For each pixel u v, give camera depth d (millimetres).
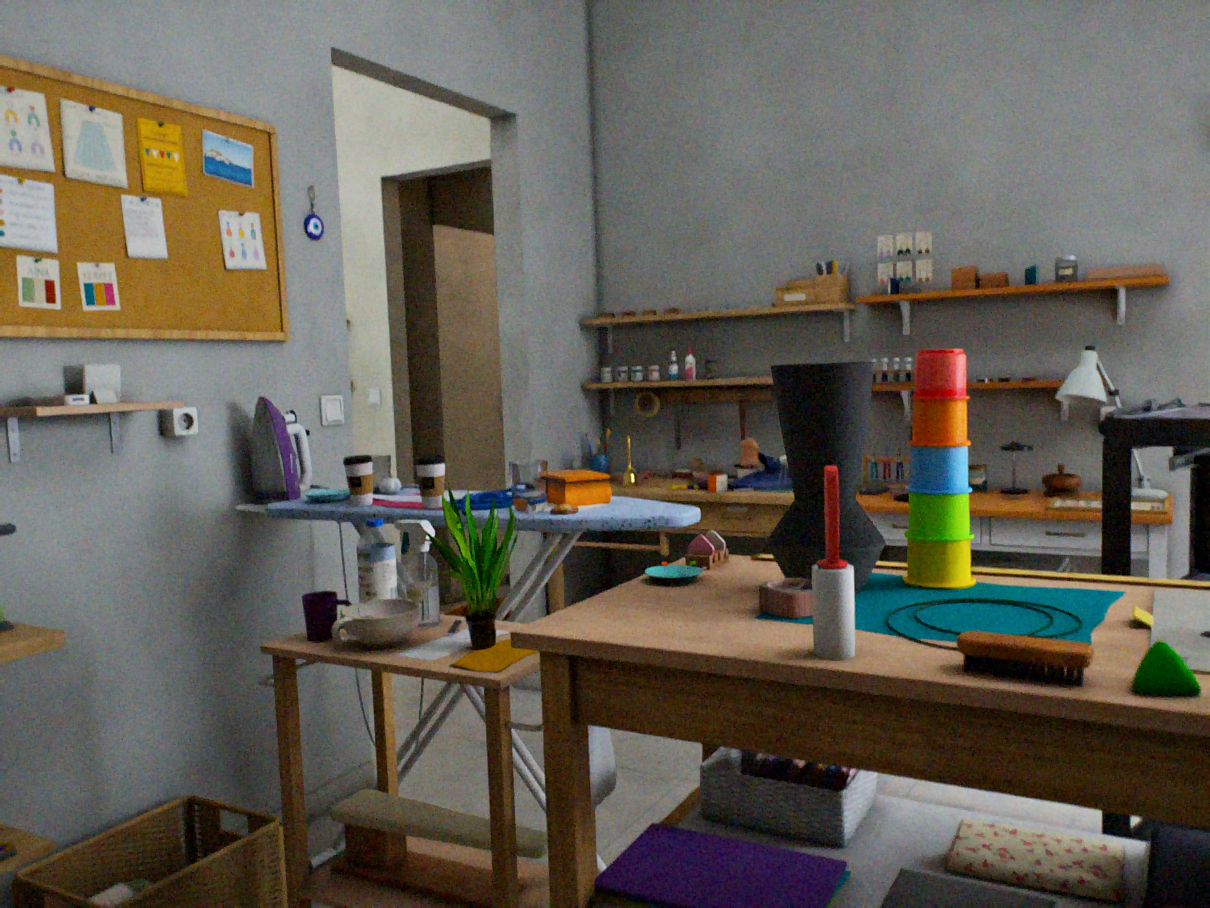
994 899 1308
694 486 3482
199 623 2397
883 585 1471
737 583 1523
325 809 2753
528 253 3603
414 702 3644
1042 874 1345
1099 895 1303
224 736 2464
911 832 1508
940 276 3390
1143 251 3092
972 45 3277
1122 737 976
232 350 2472
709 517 3364
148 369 2271
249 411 2519
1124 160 3095
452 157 4332
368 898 1759
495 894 1569
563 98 3800
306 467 2559
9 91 1981
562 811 1297
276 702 1774
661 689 1222
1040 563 3111
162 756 2314
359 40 2847
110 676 2198
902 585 1467
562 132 3796
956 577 1434
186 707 2368
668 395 3908
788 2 3558
